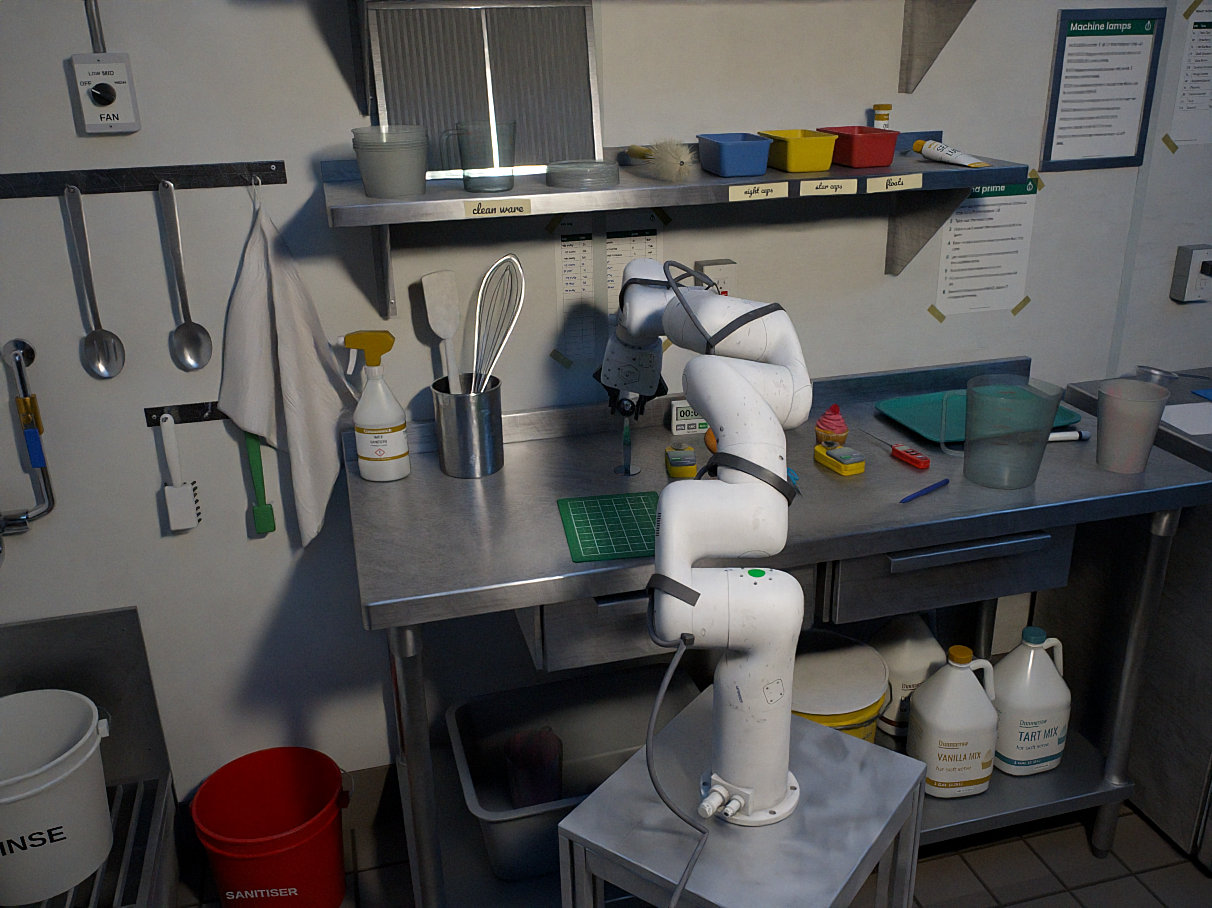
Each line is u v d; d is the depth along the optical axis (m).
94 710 1.947
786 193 1.814
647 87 1.988
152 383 1.942
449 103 1.873
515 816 1.863
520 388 2.132
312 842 2.047
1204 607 2.096
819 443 2.103
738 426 1.297
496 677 2.356
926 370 2.334
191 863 2.303
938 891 2.188
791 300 2.220
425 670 2.303
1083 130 2.252
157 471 2.001
